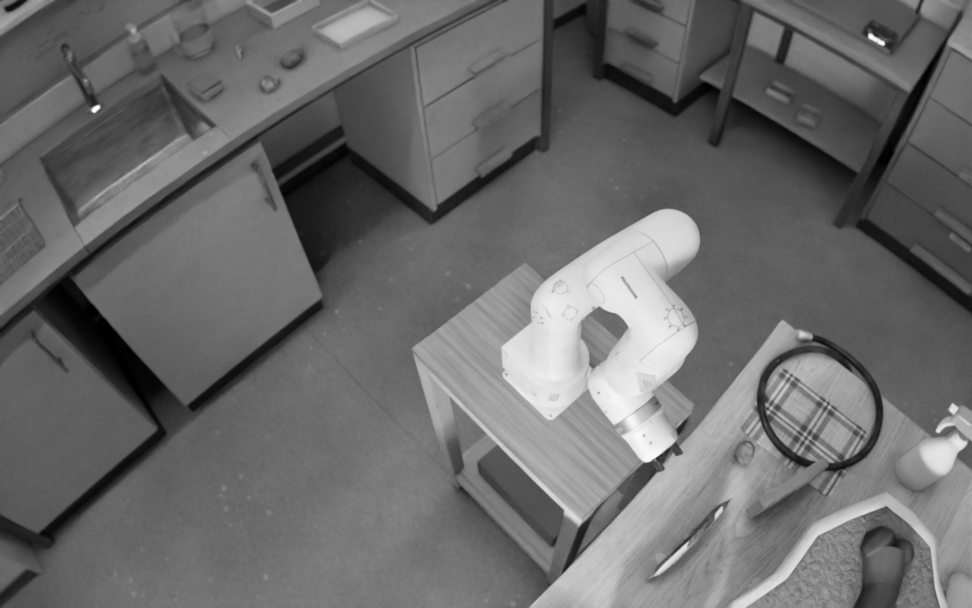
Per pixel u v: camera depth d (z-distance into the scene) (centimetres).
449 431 151.6
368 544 178.5
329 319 222.6
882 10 197.2
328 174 263.2
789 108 252.6
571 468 108.1
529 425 112.8
